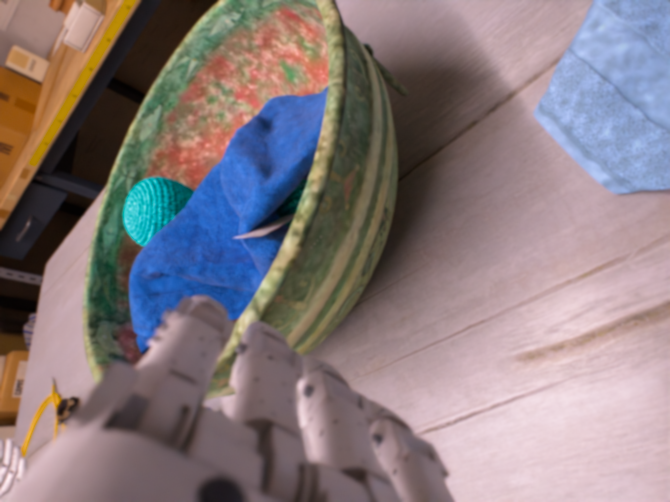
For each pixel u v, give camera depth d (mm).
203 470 50
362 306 413
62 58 1345
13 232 1539
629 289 269
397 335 376
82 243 1117
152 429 58
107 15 1022
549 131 325
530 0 381
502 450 292
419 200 402
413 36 473
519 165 343
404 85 460
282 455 67
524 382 295
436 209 386
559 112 319
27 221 1510
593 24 314
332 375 123
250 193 359
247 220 350
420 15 475
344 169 273
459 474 307
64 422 816
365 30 537
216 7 445
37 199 1439
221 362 264
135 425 59
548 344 292
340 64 265
